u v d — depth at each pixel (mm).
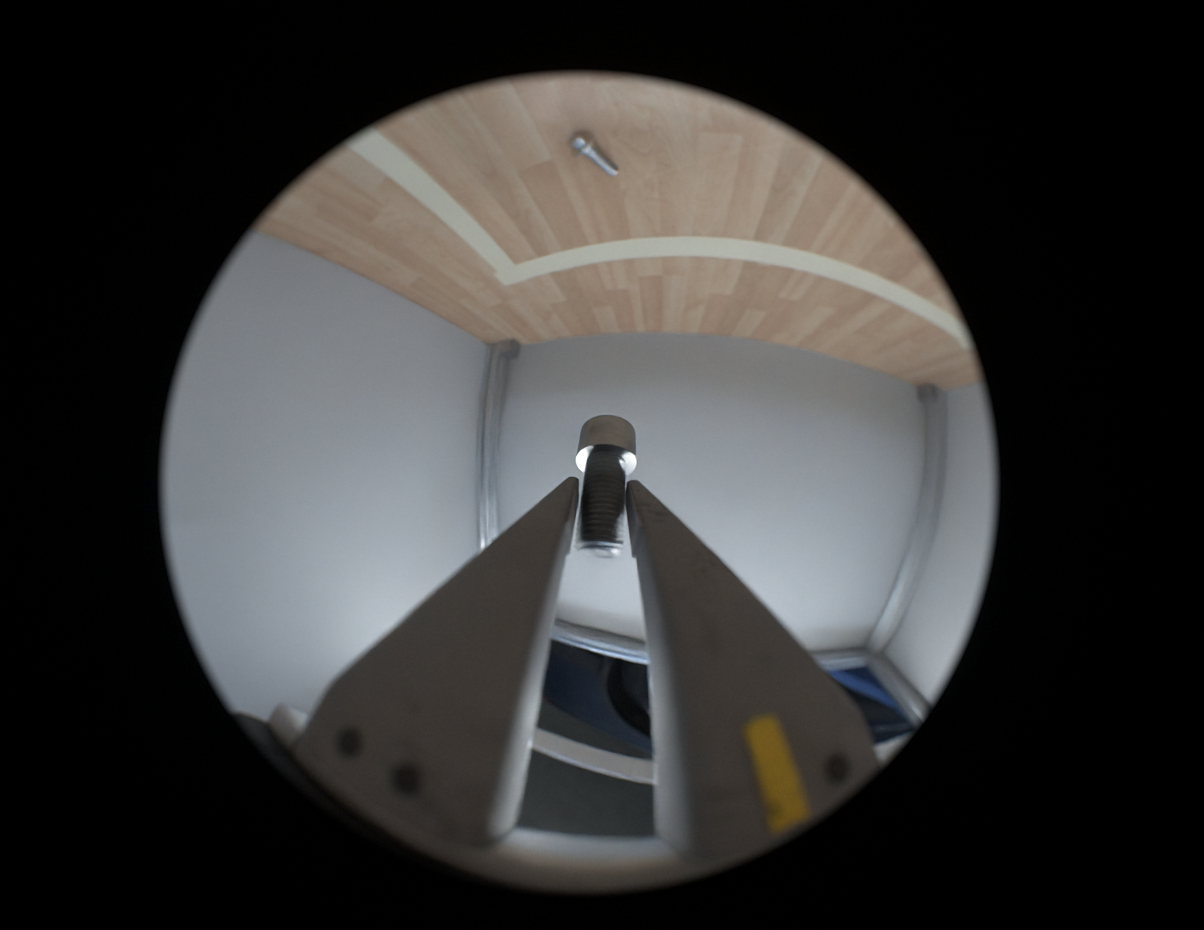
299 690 106
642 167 78
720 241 142
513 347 462
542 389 481
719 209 102
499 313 346
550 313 352
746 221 104
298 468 164
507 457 530
